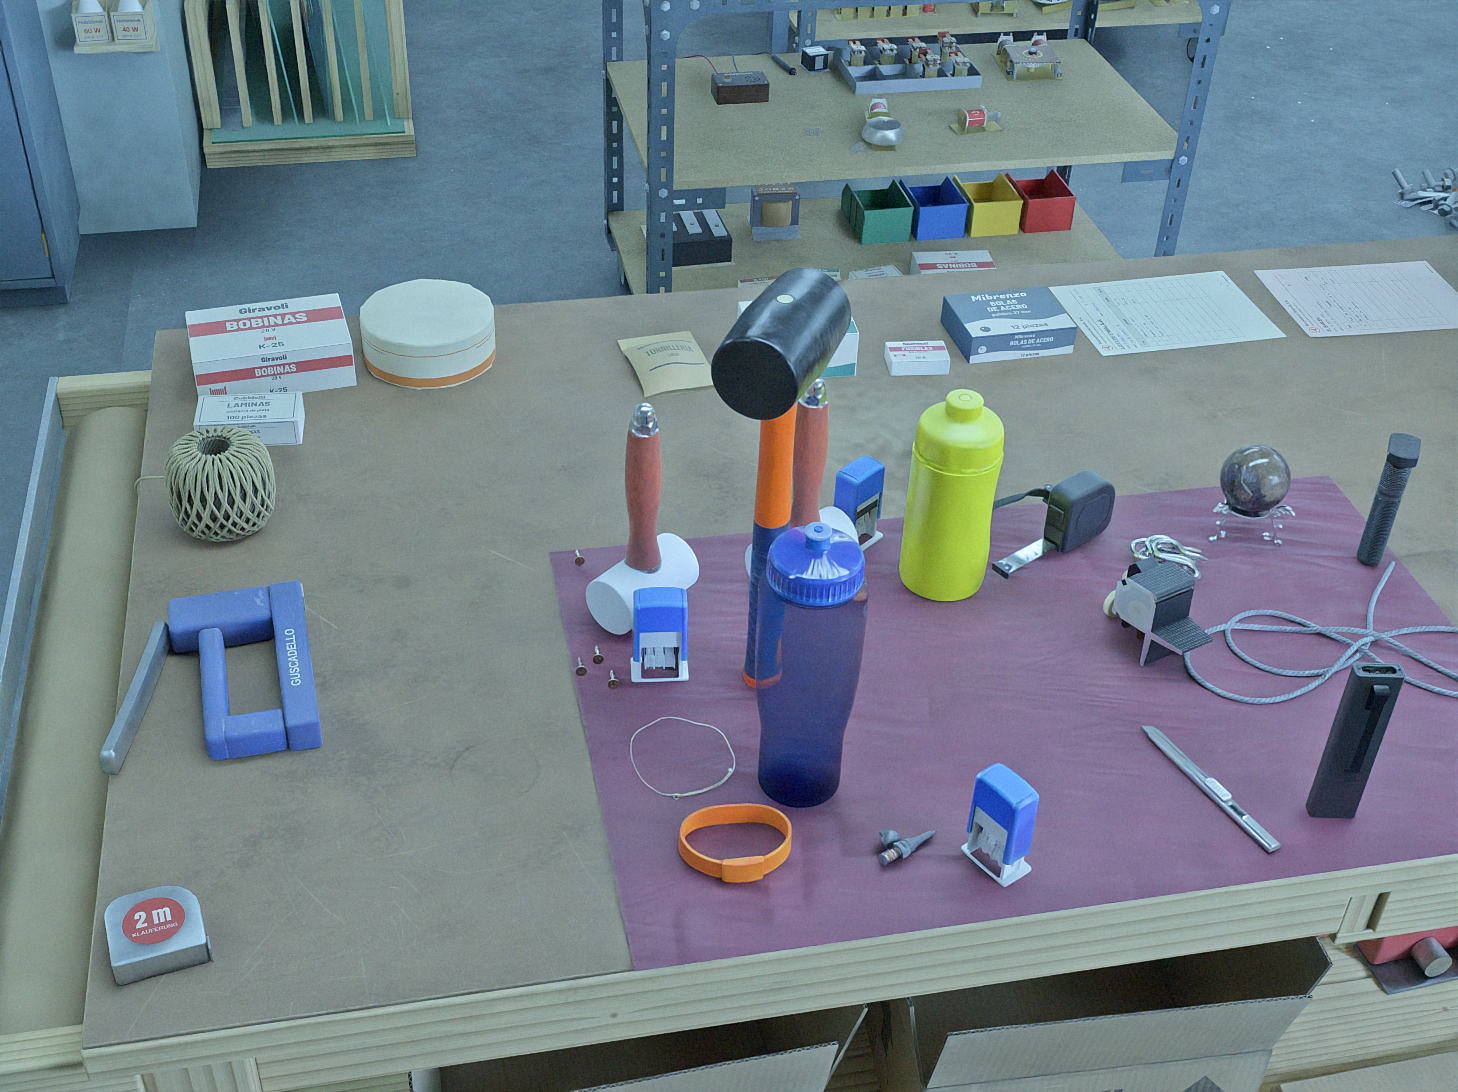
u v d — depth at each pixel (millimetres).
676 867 1212
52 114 3475
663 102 2862
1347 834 1257
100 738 1381
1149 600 1364
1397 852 1244
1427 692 1384
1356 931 1364
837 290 1204
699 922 1174
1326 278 1939
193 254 3678
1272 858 1236
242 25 4532
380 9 4657
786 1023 1668
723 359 1150
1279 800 1282
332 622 1415
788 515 1272
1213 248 3839
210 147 3966
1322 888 1241
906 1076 1634
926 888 1204
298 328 1690
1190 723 1346
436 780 1275
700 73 3338
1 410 3181
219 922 1163
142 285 3566
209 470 1447
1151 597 1361
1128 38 4841
